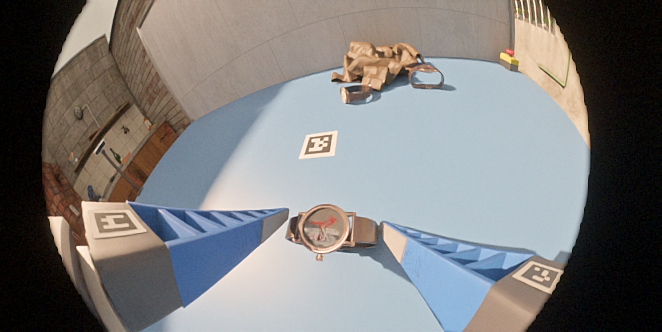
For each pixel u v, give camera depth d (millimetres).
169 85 680
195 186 293
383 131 223
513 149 103
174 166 448
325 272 120
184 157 458
